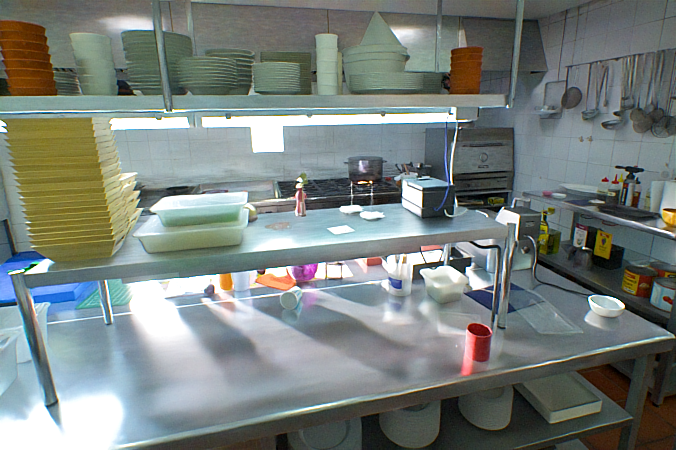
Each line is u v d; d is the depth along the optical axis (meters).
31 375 1.154
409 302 1.564
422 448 1.288
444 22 3.187
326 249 1.124
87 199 0.979
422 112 1.551
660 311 1.963
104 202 0.989
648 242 2.551
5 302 1.558
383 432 1.308
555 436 1.326
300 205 1.443
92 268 0.975
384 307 1.527
